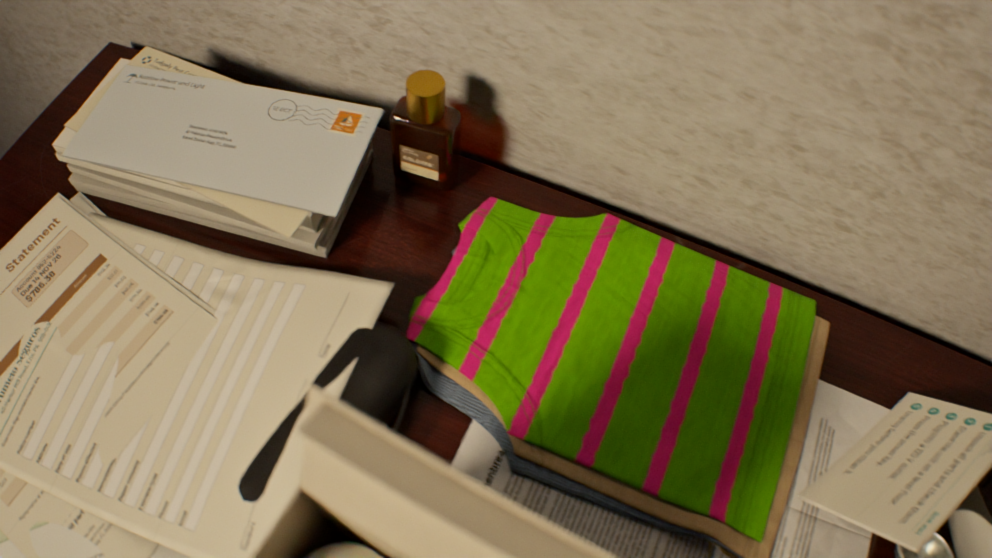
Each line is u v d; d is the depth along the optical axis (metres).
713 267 0.522
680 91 0.451
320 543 0.354
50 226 0.503
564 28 0.446
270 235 0.494
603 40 0.442
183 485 0.401
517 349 0.474
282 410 0.414
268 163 0.483
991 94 0.342
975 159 0.383
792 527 0.427
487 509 0.218
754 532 0.416
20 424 0.420
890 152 0.412
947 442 0.411
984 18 0.309
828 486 0.430
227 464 0.401
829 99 0.403
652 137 0.497
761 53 0.398
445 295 0.497
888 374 0.491
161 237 0.507
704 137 0.476
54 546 0.382
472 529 0.211
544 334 0.481
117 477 0.410
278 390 0.425
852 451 0.451
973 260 0.450
